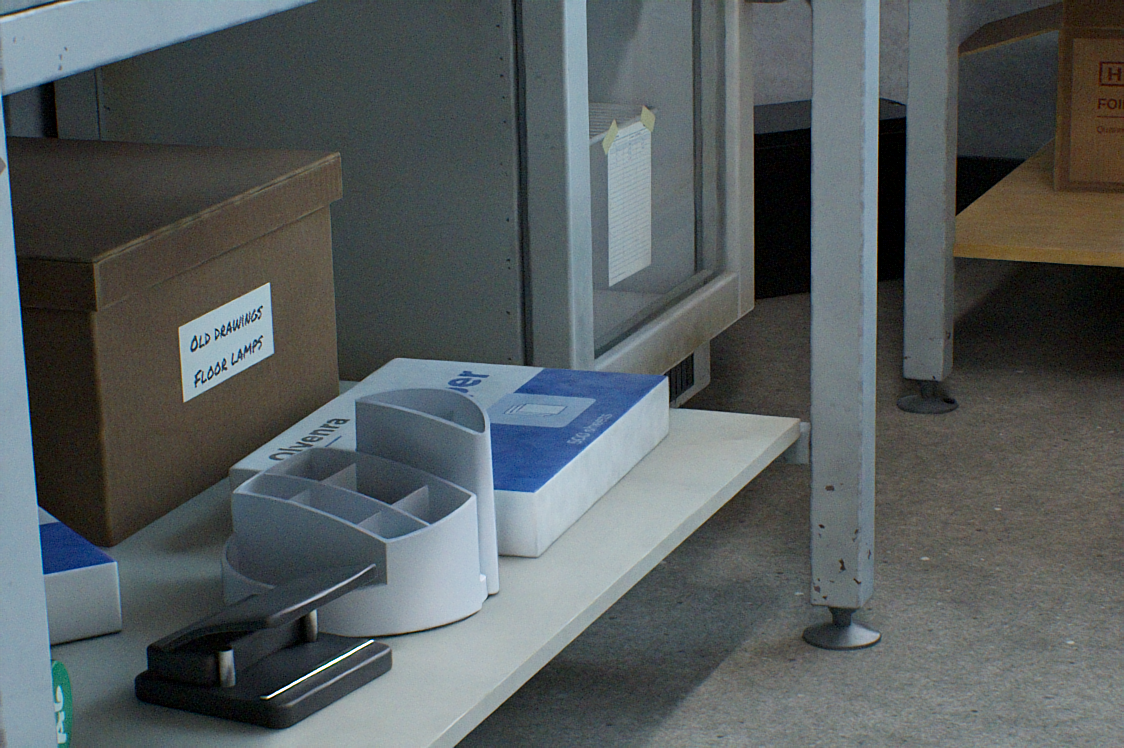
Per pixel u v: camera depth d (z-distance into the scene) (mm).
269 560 1833
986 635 2275
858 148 2128
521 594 1832
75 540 1803
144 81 2471
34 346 1908
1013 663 2215
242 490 1852
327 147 2429
